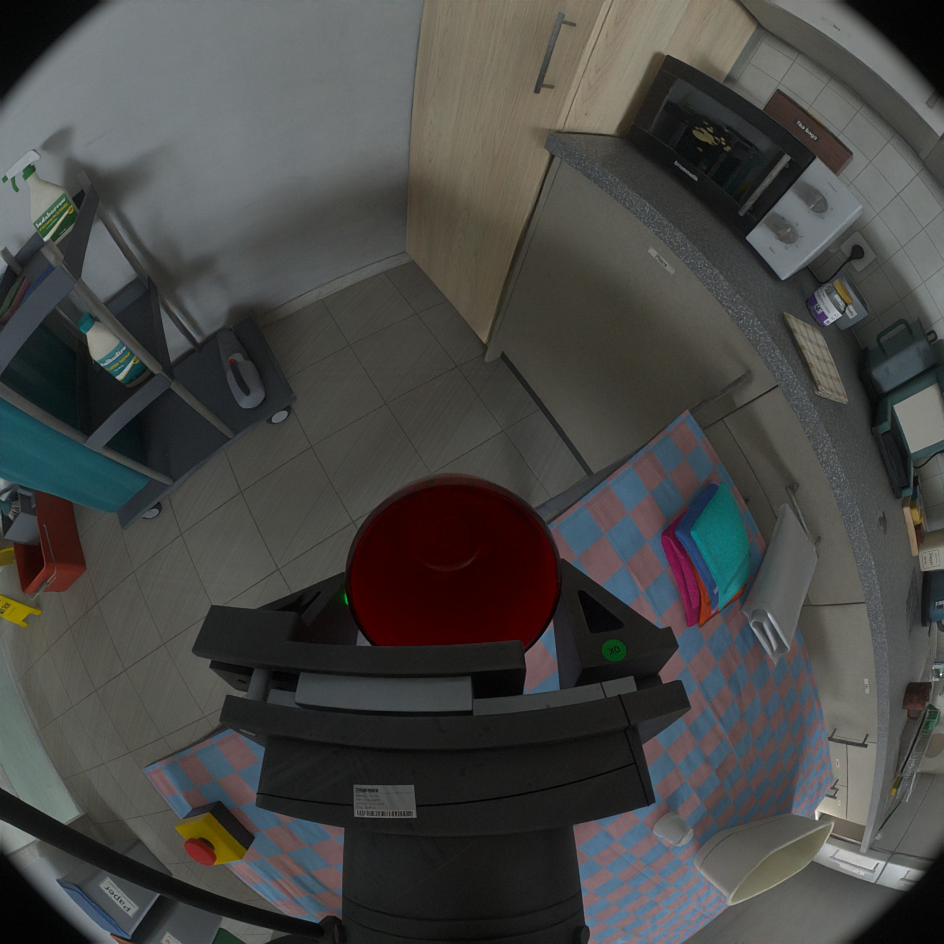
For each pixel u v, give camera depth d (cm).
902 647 30.5
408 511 18.1
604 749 5.3
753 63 22.6
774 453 50.6
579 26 23.5
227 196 65.2
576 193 55.7
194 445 93.5
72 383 51.5
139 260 59.8
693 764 32.3
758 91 29.4
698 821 29.2
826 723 49.6
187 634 90.2
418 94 63.0
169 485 88.8
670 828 26.6
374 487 114.9
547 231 69.2
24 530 59.0
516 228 76.5
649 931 19.6
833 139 16.6
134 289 62.0
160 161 39.8
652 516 40.5
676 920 20.4
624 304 65.0
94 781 51.1
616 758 5.1
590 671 9.0
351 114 63.4
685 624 37.5
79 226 24.2
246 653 6.9
